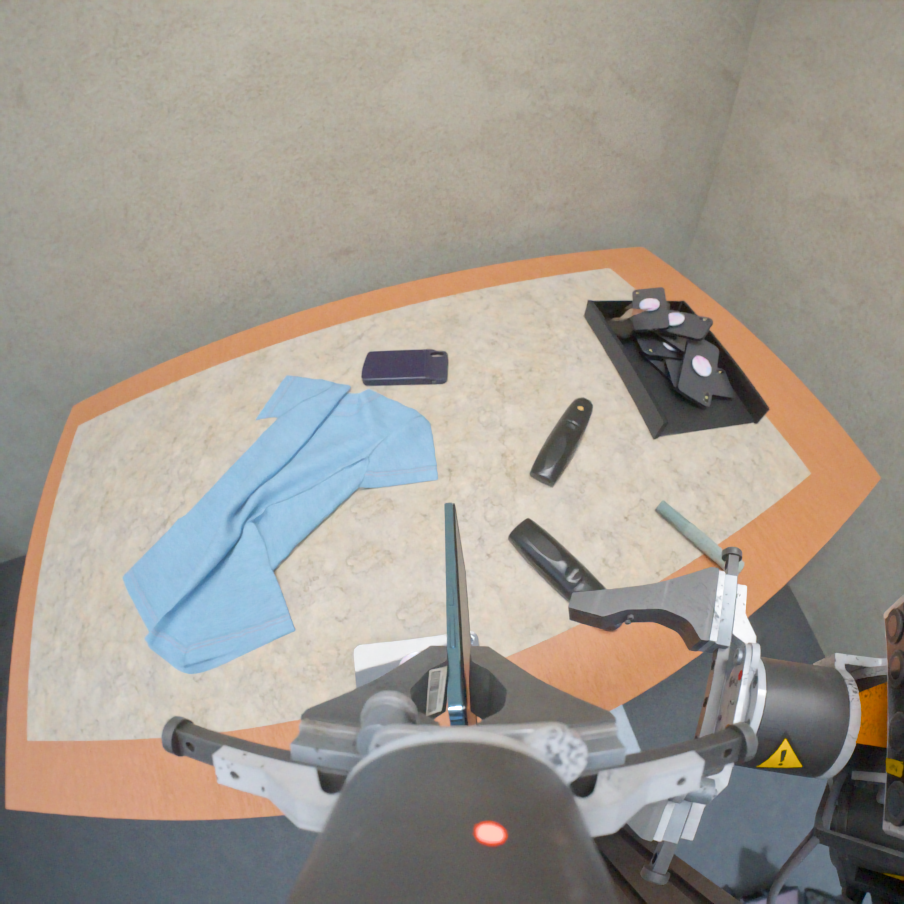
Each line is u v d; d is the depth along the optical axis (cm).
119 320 70.5
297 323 75.7
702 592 15.7
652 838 8.8
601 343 65.6
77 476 54.1
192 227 63.0
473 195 79.8
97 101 33.6
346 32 42.5
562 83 59.5
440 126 63.9
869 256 49.9
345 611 40.6
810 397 56.9
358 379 63.2
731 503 45.1
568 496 48.0
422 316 73.2
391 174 70.3
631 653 35.7
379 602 41.2
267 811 26.3
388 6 40.1
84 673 33.0
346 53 46.1
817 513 42.4
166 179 52.4
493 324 70.5
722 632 14.1
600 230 97.0
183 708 32.5
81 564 43.2
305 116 54.1
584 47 52.2
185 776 27.5
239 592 40.4
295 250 77.4
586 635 37.6
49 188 39.9
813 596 88.0
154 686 33.6
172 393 65.4
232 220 65.8
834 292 63.7
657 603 16.3
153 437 58.6
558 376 61.3
